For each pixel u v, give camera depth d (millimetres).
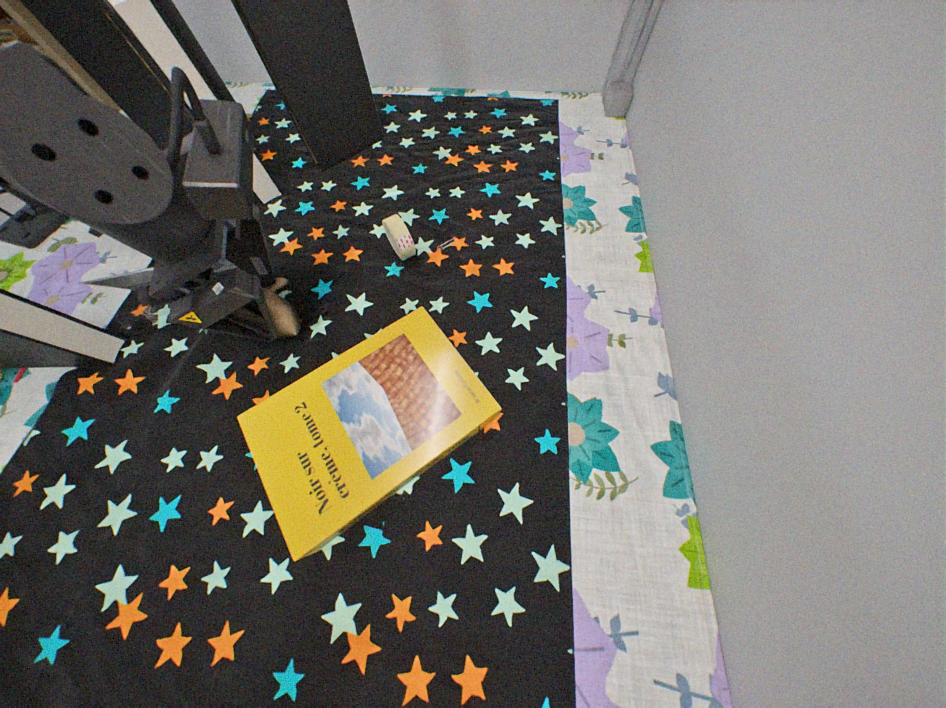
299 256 424
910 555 144
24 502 300
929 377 142
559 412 326
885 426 157
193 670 245
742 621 228
